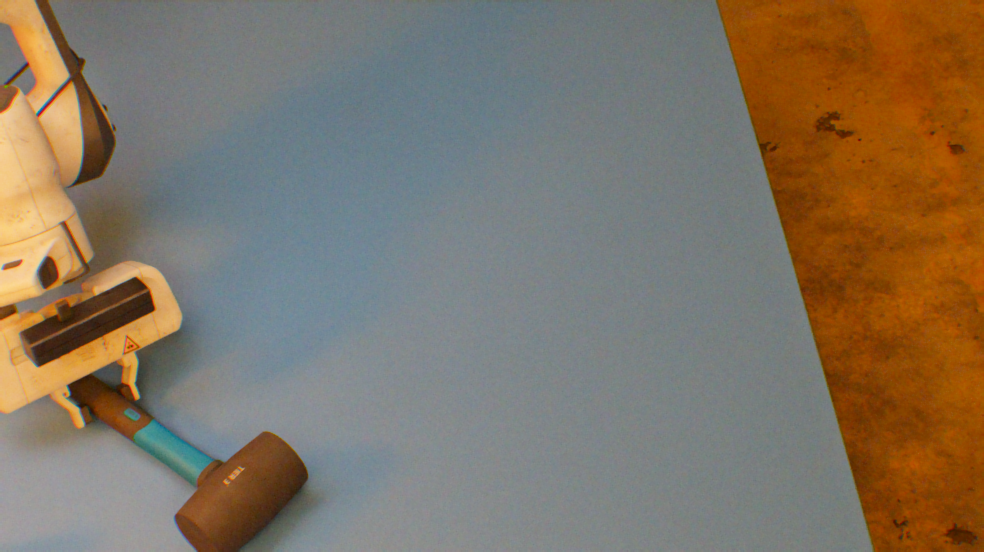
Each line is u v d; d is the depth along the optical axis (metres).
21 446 2.033
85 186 2.241
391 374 2.057
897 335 3.126
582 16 2.348
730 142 2.216
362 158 2.237
